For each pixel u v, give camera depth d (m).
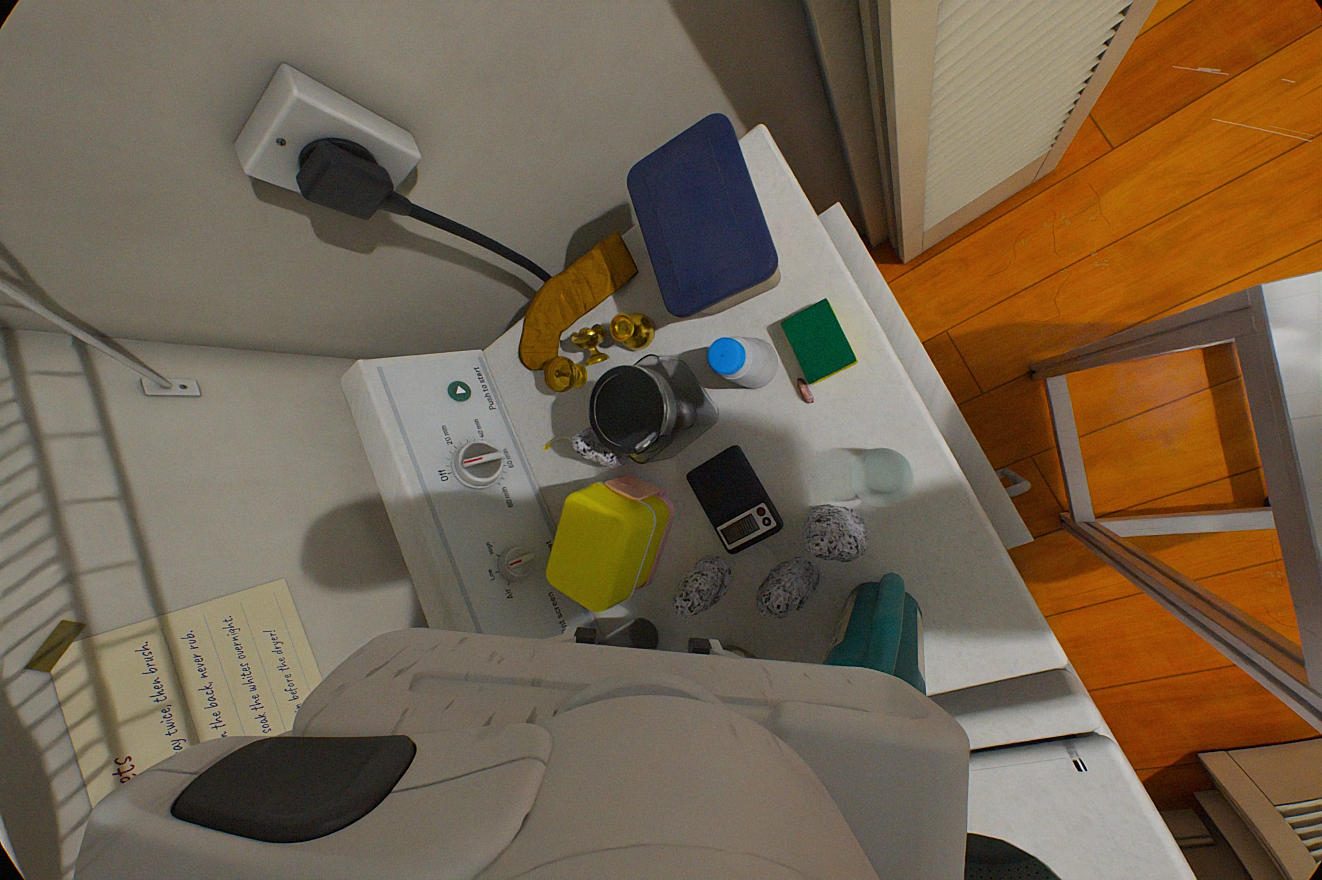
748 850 0.058
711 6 0.543
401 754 0.082
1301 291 0.410
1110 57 0.782
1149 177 1.107
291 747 0.085
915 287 1.326
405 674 0.147
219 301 0.624
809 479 0.583
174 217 0.505
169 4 0.363
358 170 0.468
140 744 0.481
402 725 0.122
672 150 0.524
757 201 0.491
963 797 0.130
